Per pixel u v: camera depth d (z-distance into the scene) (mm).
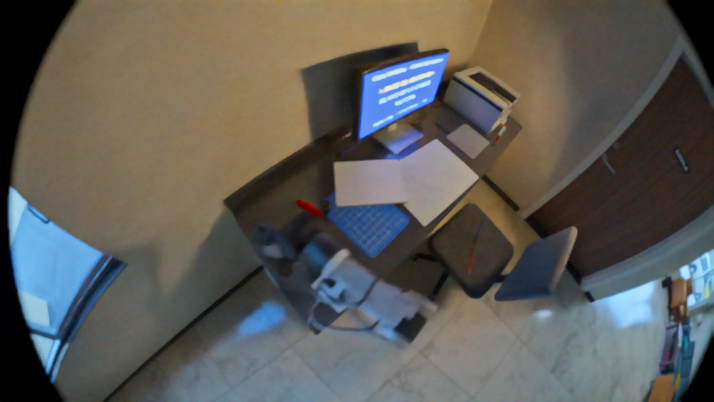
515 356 1228
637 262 863
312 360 1168
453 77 1090
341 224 815
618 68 500
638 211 818
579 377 1056
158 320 781
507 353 1243
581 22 518
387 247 793
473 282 1034
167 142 421
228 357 1078
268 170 829
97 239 319
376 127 882
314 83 687
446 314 1382
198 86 395
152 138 372
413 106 960
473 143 1102
